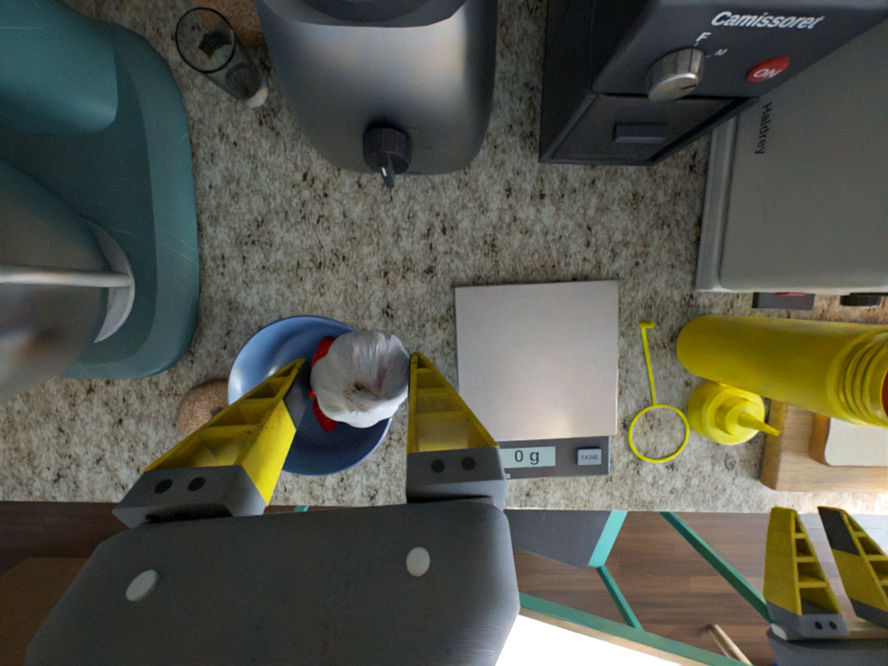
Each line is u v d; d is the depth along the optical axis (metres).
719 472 0.356
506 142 0.314
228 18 0.277
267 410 0.122
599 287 0.313
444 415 0.118
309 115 0.226
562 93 0.248
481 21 0.182
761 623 1.419
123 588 0.071
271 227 0.322
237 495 0.097
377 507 0.085
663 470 0.356
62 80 0.242
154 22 0.300
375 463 0.352
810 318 0.337
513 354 0.320
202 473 0.098
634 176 0.319
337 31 0.168
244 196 0.318
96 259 0.235
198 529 0.080
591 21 0.201
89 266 0.228
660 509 0.361
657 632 1.420
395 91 0.200
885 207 0.186
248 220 0.321
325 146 0.260
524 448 0.336
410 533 0.079
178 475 0.097
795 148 0.235
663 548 1.373
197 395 0.318
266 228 0.322
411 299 0.331
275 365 0.311
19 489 0.352
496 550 0.078
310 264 0.327
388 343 0.155
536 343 0.319
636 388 0.345
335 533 0.079
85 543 1.348
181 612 0.066
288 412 0.134
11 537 1.342
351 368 0.139
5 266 0.158
